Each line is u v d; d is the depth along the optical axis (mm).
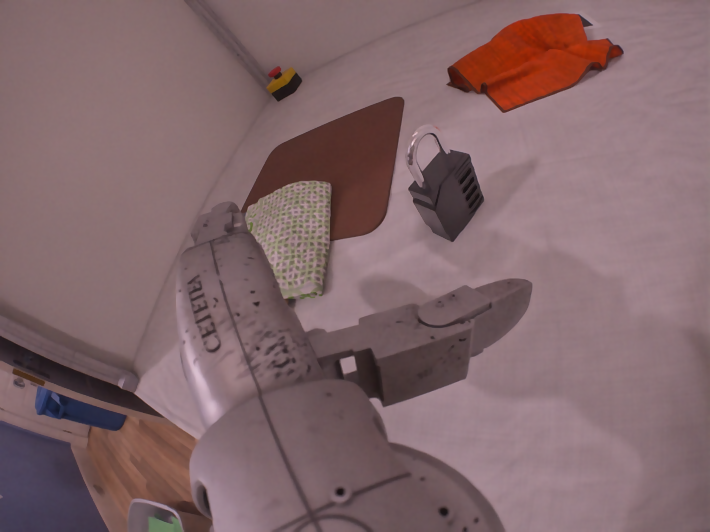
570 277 181
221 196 596
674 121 174
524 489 131
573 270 182
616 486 103
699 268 126
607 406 130
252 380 67
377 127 402
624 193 182
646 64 214
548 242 202
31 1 246
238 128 738
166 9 524
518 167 250
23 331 284
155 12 500
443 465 50
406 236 279
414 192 218
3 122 265
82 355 363
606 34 269
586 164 212
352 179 365
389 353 88
